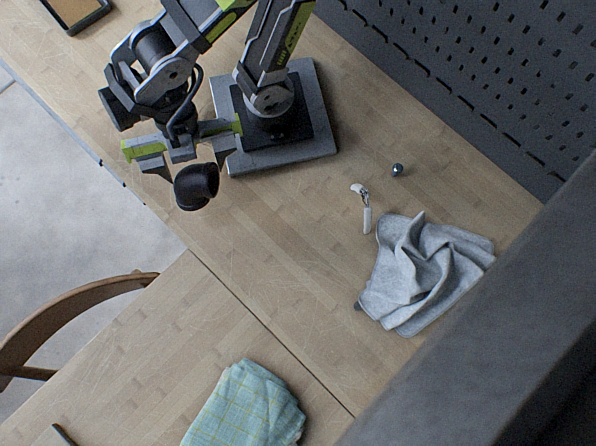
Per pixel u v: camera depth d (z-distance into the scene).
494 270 0.158
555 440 0.114
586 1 0.573
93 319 1.821
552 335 0.131
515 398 0.125
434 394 0.138
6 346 0.991
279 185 0.949
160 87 0.636
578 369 0.125
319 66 1.015
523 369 0.129
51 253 1.885
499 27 0.696
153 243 1.893
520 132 0.829
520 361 0.131
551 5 0.610
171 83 0.642
